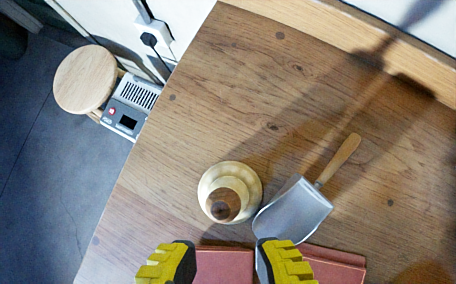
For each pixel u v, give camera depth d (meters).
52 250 1.103
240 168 0.280
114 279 0.273
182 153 0.297
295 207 0.280
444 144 0.284
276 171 0.289
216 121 0.302
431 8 0.198
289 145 0.294
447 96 0.275
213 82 0.311
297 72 0.309
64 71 0.783
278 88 0.306
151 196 0.290
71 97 0.763
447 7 0.188
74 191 1.154
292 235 0.265
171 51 0.684
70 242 1.108
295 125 0.298
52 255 1.098
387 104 0.297
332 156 0.289
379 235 0.269
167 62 0.804
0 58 1.330
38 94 1.263
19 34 1.354
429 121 0.291
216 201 0.131
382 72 0.305
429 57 0.236
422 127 0.290
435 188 0.275
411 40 0.238
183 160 0.296
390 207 0.275
